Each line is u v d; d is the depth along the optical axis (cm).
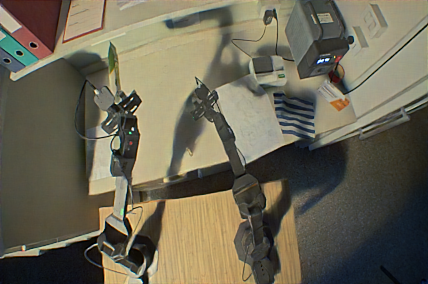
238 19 103.0
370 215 170.2
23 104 58.9
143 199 175.0
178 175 102.6
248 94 100.5
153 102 99.6
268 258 88.2
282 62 98.1
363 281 155.8
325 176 179.6
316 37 81.7
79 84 101.3
